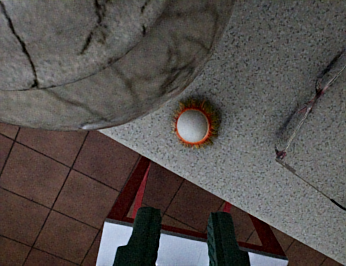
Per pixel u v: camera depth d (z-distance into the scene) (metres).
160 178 1.294
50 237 1.343
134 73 0.132
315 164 0.379
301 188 0.389
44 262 1.384
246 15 0.312
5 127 1.164
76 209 1.308
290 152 0.369
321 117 0.358
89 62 0.112
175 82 0.150
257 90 0.339
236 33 0.317
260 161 0.369
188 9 0.126
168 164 0.359
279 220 0.403
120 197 0.676
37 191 1.263
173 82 0.149
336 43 0.331
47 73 0.112
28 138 1.185
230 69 0.328
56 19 0.098
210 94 0.335
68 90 0.129
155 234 0.134
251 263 0.631
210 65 0.325
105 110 0.143
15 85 0.113
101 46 0.110
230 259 0.124
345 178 0.390
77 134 1.196
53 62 0.110
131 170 1.269
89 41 0.107
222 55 0.322
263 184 0.381
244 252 0.130
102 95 0.135
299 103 0.349
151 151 0.351
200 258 0.613
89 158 1.234
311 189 0.391
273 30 0.319
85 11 0.099
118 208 0.625
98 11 0.101
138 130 0.341
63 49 0.107
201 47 0.144
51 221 1.316
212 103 0.339
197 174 0.367
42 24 0.098
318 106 0.353
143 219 0.142
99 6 0.100
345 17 0.323
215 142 0.355
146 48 0.127
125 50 0.113
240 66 0.328
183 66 0.144
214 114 0.343
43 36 0.101
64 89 0.129
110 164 1.251
